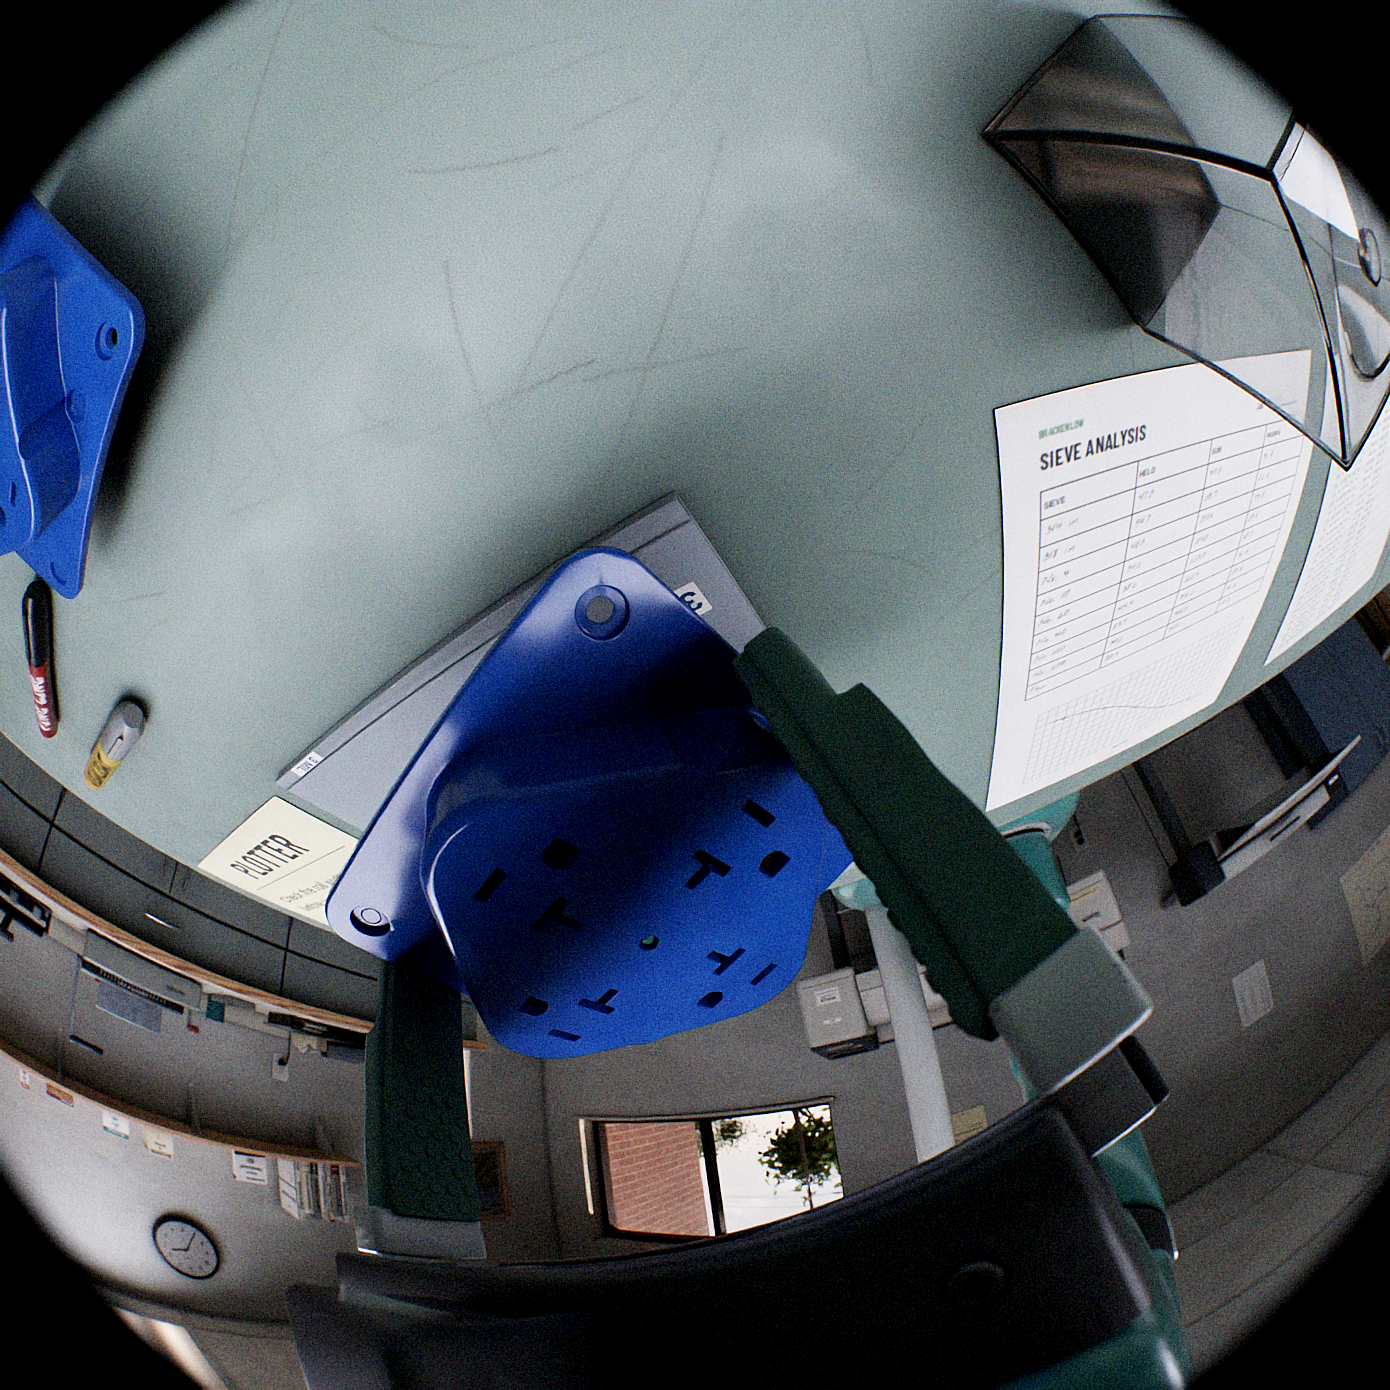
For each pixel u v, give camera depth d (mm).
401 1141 68
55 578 69
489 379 100
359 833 249
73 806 682
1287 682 1400
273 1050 1359
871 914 669
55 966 599
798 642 178
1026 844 521
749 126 61
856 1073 2013
